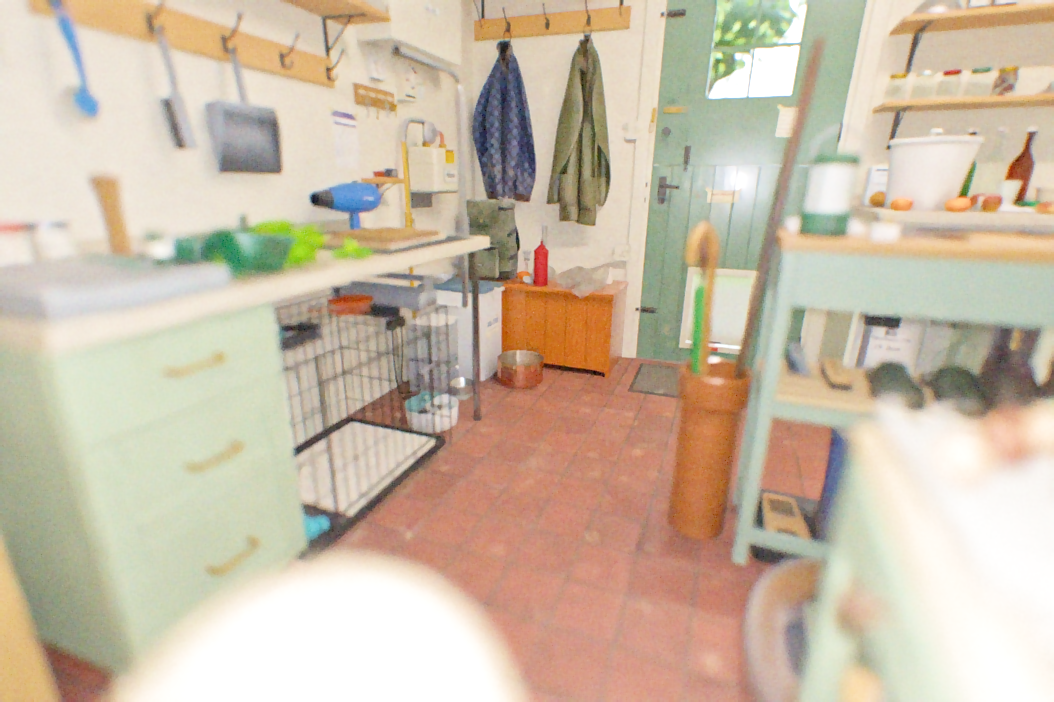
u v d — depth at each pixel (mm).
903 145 1969
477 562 1411
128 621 917
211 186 1567
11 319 770
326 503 1615
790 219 1337
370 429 2094
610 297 2587
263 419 1139
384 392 2492
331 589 326
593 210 2796
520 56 2815
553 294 2717
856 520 555
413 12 2099
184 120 1391
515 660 1127
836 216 1117
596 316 2669
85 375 804
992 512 438
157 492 940
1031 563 363
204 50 1480
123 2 1285
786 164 1243
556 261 3076
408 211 2433
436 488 1742
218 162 1521
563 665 1118
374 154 2233
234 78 1594
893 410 578
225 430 1053
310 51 1851
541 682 1080
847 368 1470
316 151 1930
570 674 1098
